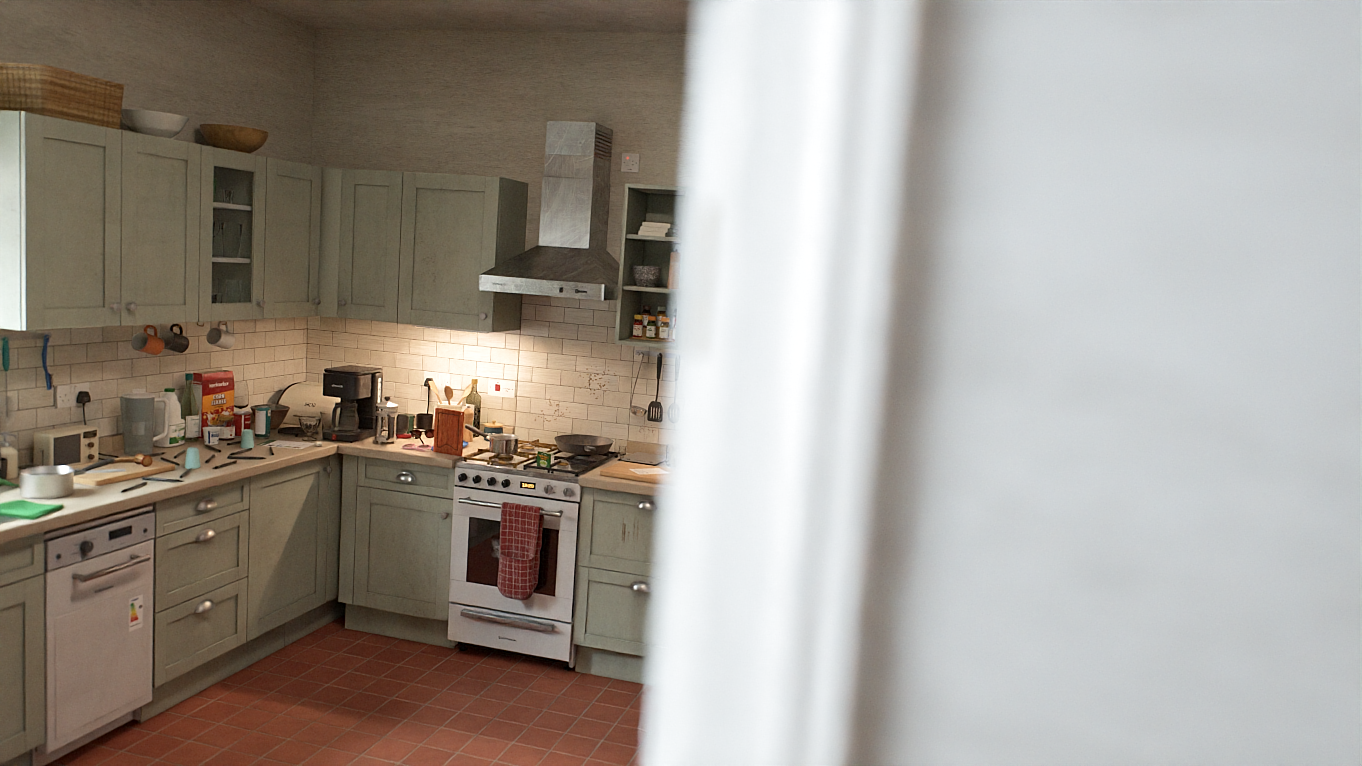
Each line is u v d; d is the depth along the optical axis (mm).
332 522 4712
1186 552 477
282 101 4994
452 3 4427
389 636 4761
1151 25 459
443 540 4567
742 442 516
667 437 4869
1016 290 486
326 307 4950
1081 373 482
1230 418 466
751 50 497
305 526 4527
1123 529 483
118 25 4010
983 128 483
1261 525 467
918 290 498
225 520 4004
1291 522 463
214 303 4237
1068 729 499
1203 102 457
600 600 4396
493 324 4735
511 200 4781
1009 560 499
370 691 4174
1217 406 467
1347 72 441
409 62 5054
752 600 521
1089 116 470
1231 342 463
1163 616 482
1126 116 466
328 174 4878
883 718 523
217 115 4578
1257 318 459
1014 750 507
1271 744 475
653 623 4340
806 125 488
